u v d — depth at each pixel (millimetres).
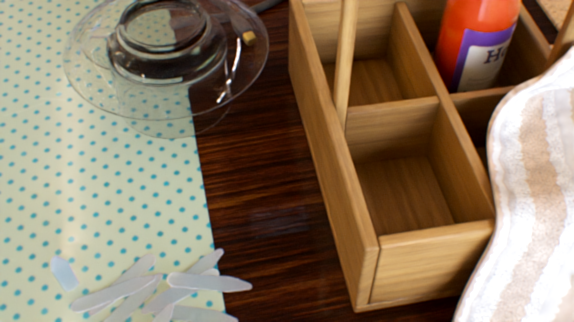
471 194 380
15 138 464
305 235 417
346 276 390
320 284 395
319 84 405
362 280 353
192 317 378
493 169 368
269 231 418
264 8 557
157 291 389
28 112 480
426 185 433
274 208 430
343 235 381
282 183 443
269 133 472
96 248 407
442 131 413
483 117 430
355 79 497
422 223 414
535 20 558
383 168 442
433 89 418
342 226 380
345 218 368
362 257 338
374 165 444
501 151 379
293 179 445
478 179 369
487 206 360
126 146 461
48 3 562
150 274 396
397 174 439
